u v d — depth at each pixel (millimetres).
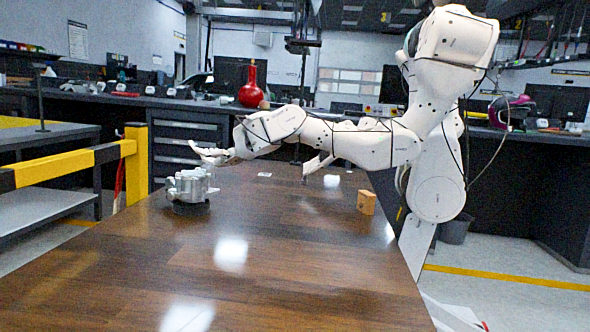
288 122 885
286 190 1438
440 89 788
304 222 1105
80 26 7964
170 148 2848
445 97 794
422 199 997
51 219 2376
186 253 845
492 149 3152
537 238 3149
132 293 674
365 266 853
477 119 2927
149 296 668
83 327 575
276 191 1413
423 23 949
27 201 2557
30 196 2661
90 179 3691
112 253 818
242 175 1621
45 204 2527
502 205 3242
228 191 1361
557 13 5464
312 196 1385
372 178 2701
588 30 11968
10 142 2006
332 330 614
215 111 2716
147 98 3105
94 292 668
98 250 827
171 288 699
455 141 955
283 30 15377
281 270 802
